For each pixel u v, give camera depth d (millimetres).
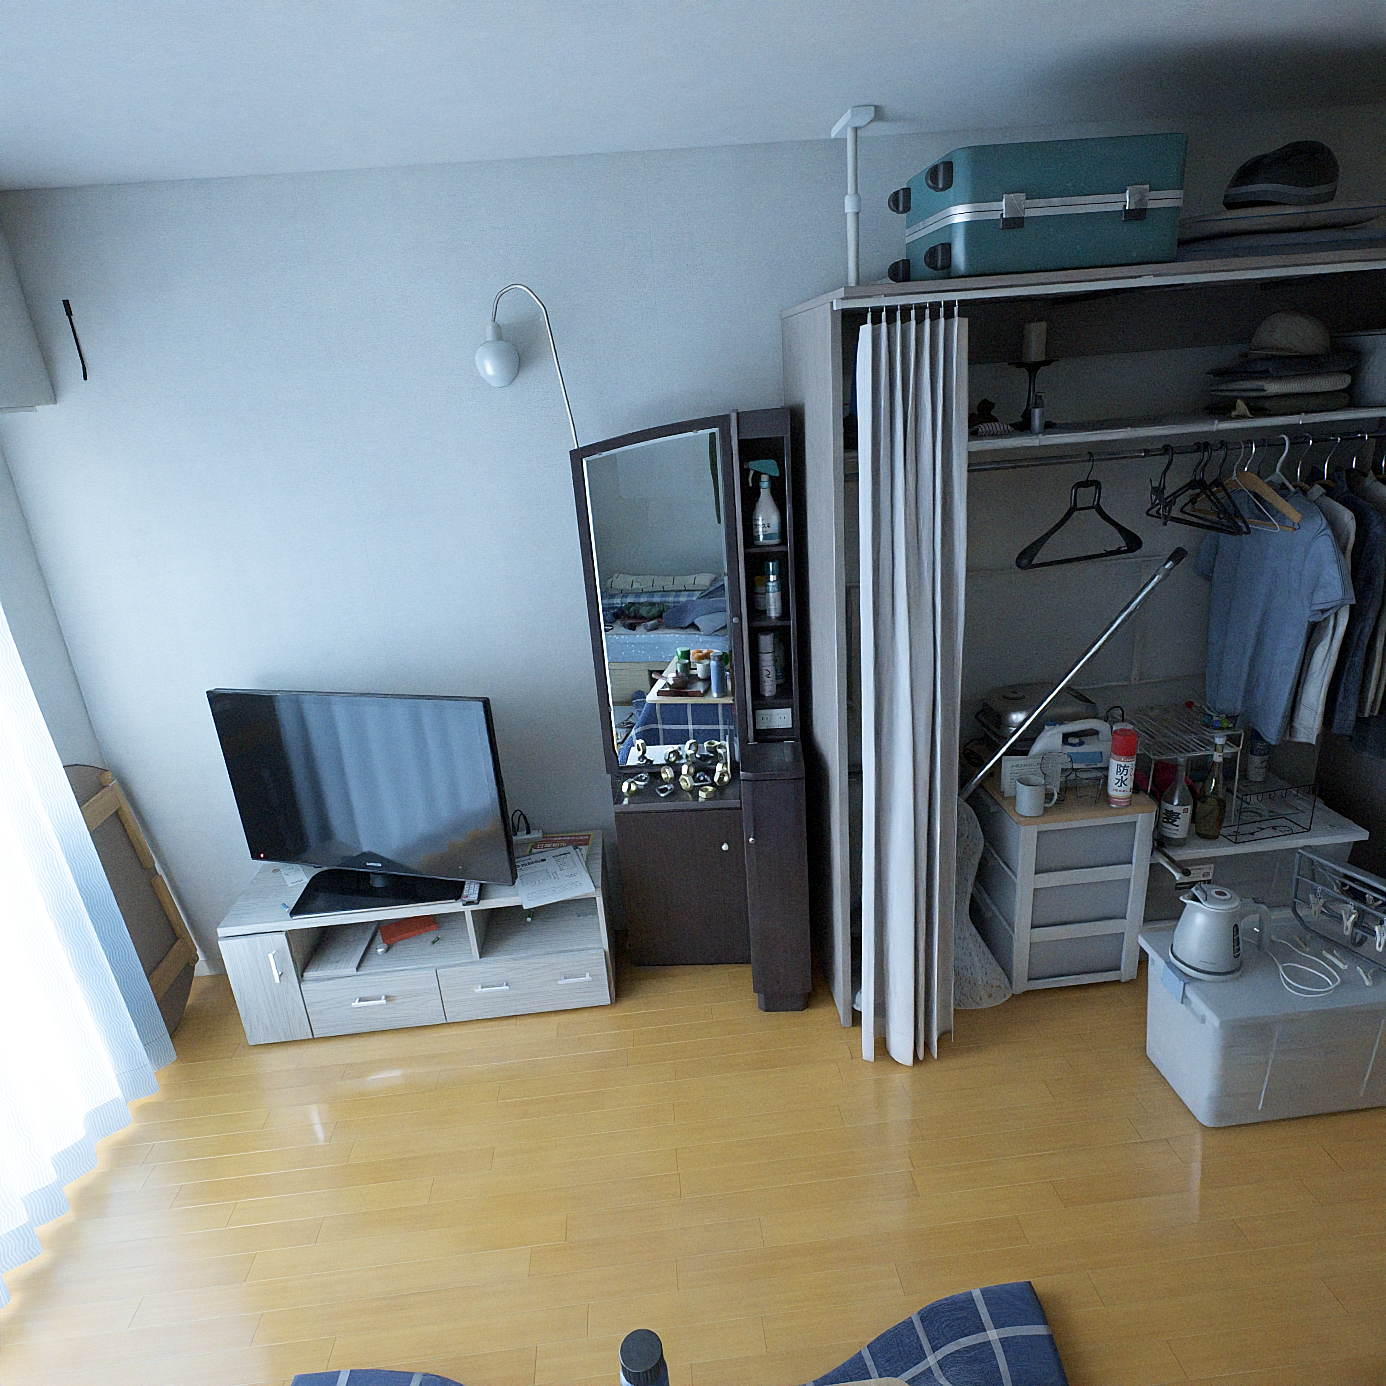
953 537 2050
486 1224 2099
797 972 2631
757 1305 1871
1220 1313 1788
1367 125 2505
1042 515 2804
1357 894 2905
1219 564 2746
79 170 2157
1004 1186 2094
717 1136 2291
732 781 2567
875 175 2446
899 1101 2356
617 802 2493
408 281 2439
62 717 2641
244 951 2619
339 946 2805
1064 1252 1931
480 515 2663
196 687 2767
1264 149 2504
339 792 2648
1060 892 2607
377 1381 1751
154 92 1673
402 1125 2402
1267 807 2835
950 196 1849
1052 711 2698
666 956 2908
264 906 2702
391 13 1407
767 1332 1817
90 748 2759
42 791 2300
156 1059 2631
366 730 2538
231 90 1694
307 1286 1984
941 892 2403
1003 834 2653
